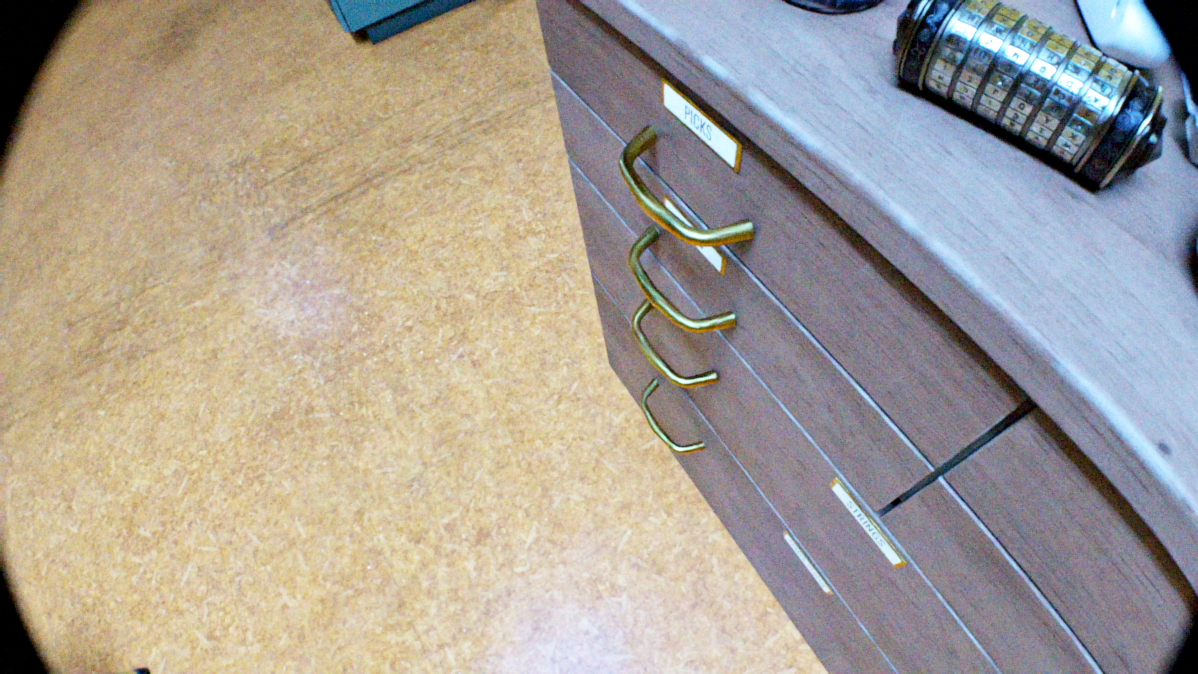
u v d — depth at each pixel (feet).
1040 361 0.620
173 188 5.127
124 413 3.909
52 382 4.142
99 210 5.152
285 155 5.127
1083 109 0.628
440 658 2.943
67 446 3.822
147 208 5.037
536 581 3.096
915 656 1.459
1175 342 0.588
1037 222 0.689
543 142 4.803
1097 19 0.821
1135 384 0.571
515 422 3.570
